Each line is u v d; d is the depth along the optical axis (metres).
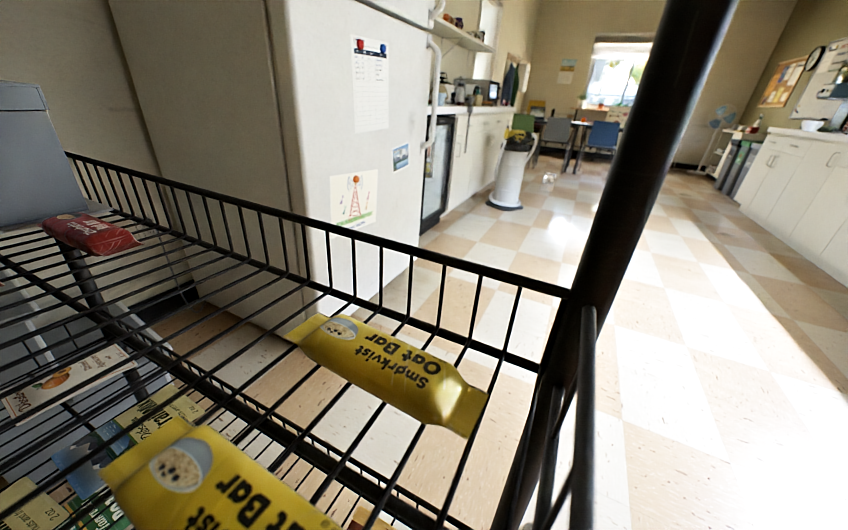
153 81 1.063
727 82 5.652
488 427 1.065
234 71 0.893
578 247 2.478
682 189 4.657
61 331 0.977
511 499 0.136
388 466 0.932
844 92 2.992
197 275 1.453
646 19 5.795
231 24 0.836
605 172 5.475
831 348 1.566
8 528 0.325
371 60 1.060
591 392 0.115
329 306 1.208
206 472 0.117
